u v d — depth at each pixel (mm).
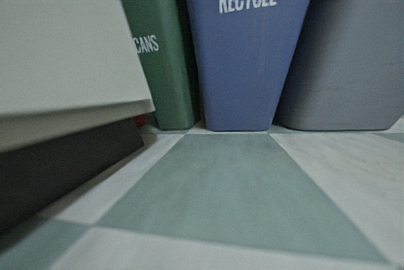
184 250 95
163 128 420
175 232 108
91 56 116
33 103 81
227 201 136
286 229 105
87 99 114
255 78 272
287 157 216
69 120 113
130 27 261
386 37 208
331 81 258
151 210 130
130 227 114
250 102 306
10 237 109
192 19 234
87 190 164
